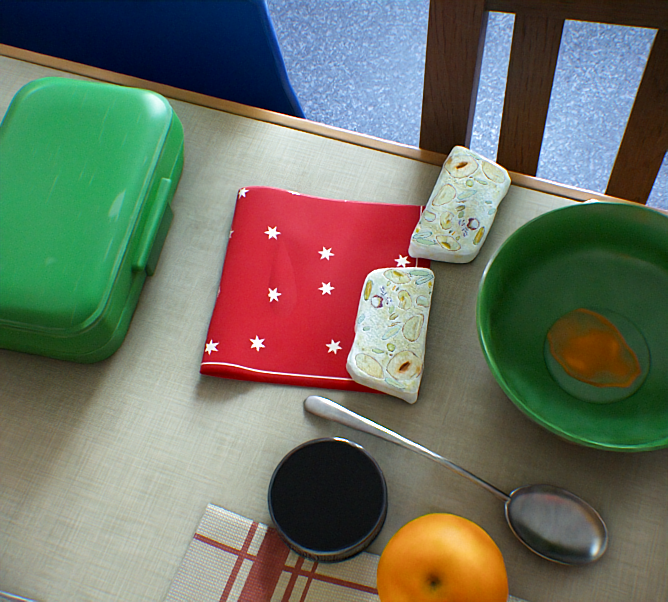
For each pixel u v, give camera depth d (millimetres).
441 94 642
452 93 638
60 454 577
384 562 489
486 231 618
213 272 630
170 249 640
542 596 527
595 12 572
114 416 587
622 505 548
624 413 560
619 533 541
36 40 814
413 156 666
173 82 793
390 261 626
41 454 578
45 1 773
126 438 580
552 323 594
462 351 596
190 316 616
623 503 548
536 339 587
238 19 688
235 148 675
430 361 594
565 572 532
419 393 585
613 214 574
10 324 554
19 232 575
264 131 681
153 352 605
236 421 582
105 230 573
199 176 666
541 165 1539
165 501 561
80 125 610
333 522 529
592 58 1634
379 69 1644
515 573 533
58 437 582
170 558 546
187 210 653
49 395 595
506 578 488
